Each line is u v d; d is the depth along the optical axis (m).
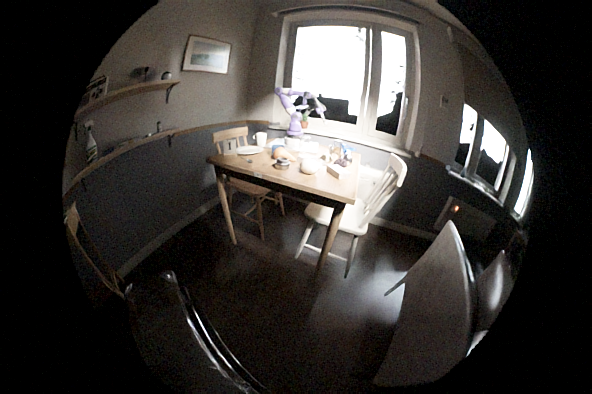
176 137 0.872
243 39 0.923
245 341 0.472
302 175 0.602
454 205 0.888
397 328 0.341
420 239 1.248
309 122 1.465
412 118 0.969
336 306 0.727
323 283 0.884
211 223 1.268
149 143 0.654
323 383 0.249
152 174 0.750
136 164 0.590
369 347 0.434
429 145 0.914
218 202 1.557
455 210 0.891
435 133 0.838
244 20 0.731
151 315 0.219
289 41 1.054
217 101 1.112
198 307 0.531
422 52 0.507
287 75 1.293
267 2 0.624
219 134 0.964
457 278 0.202
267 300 0.741
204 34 0.541
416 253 1.079
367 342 0.470
